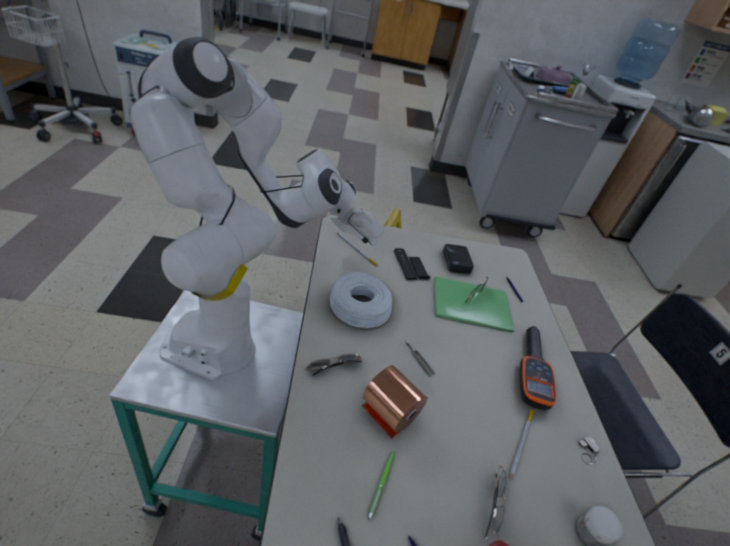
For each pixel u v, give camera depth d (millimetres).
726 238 2602
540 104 2502
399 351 1101
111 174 2770
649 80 3182
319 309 1161
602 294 2774
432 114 4847
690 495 1784
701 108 2787
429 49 5998
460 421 976
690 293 2890
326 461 848
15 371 1648
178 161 774
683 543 1623
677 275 2799
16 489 1355
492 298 1321
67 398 1606
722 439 1281
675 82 3183
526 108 2519
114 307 1967
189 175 785
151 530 1339
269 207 2820
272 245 2524
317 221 2801
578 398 1093
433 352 1120
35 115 3045
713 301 2959
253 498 1463
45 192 2506
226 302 909
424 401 918
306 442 870
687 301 1467
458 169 3686
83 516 1333
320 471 831
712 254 2680
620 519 870
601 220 3466
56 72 3318
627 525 864
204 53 756
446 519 807
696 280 2813
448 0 5707
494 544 726
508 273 1455
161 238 2388
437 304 1252
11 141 2845
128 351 1806
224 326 959
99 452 1483
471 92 3287
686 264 2740
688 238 2724
